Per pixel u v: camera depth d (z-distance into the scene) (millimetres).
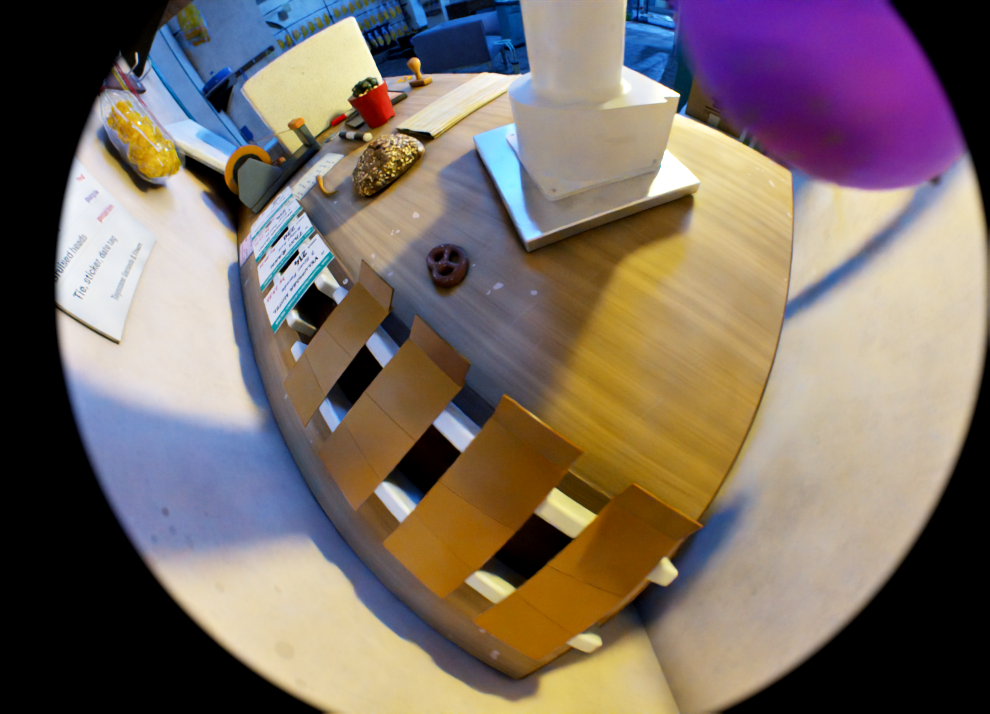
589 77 153
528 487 107
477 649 73
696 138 275
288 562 68
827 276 289
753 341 157
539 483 107
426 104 424
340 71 435
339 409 144
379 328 179
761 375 144
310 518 118
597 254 211
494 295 206
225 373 152
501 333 191
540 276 209
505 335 190
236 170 300
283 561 65
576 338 182
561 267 210
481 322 197
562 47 135
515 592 78
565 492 126
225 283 243
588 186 218
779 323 157
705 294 181
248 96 292
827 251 308
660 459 135
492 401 169
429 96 446
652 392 156
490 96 375
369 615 70
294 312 181
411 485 130
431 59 1780
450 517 102
